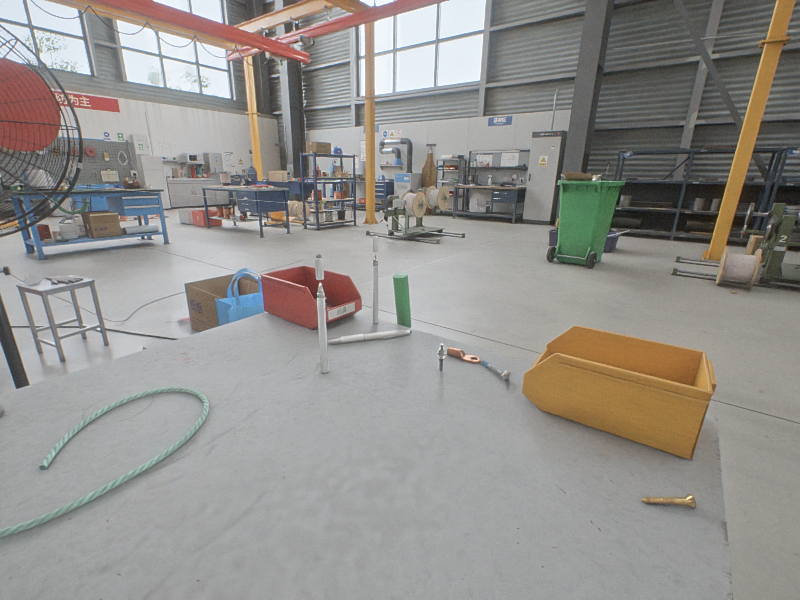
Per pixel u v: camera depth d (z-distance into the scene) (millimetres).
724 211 4923
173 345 588
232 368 522
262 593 243
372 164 8134
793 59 6319
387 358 555
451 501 314
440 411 432
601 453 370
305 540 279
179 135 11514
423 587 248
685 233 6683
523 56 8688
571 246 4777
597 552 272
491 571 259
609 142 8103
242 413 425
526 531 288
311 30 7654
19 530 280
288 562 263
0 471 339
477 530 288
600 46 7184
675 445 363
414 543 278
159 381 487
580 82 7506
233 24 12776
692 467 353
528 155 8902
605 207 4528
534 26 8410
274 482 331
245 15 13047
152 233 5678
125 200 5316
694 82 7112
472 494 321
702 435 397
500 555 270
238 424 406
